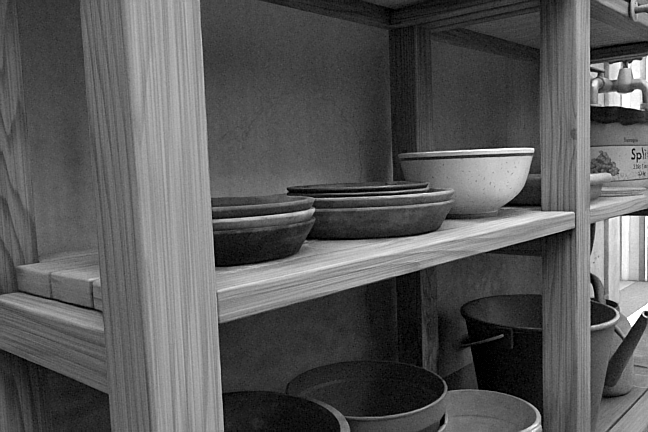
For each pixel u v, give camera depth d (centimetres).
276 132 69.2
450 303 98.5
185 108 28.4
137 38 26.5
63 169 51.3
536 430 63.3
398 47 78.4
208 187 29.5
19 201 42.2
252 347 67.5
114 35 26.8
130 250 27.6
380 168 83.7
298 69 71.4
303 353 73.5
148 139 27.0
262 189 67.9
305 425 51.2
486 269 107.1
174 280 28.2
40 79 49.7
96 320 32.9
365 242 47.0
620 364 92.7
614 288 155.6
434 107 93.2
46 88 50.1
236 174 65.1
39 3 49.5
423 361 80.6
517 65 113.6
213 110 62.6
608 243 151.5
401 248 42.5
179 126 28.2
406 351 82.1
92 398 53.9
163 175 27.6
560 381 68.4
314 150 73.9
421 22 75.1
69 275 36.9
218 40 62.8
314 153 73.9
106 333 29.7
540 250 68.9
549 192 67.2
